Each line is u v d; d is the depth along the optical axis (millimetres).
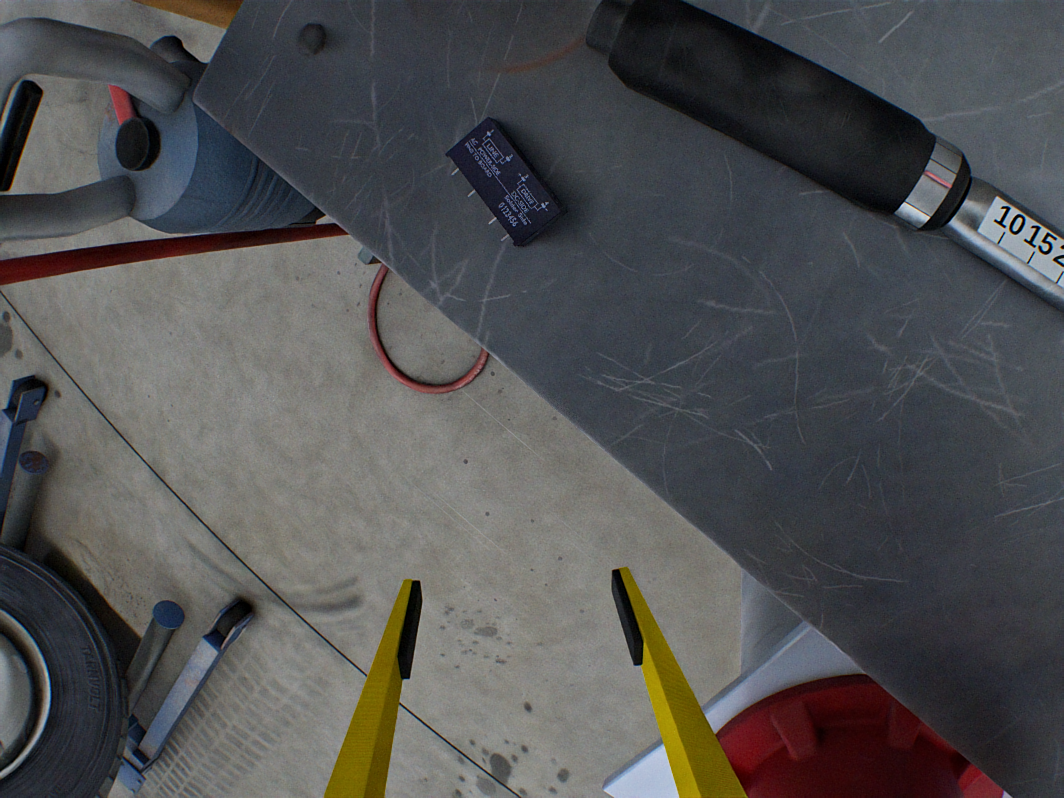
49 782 1262
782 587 236
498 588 1344
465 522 1326
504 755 1467
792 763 341
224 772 1853
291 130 248
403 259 247
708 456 233
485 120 216
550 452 1235
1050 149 173
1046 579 205
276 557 1508
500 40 216
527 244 232
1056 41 164
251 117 251
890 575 223
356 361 1306
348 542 1428
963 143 182
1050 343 188
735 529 236
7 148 258
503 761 1473
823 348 212
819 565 230
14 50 221
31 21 227
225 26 929
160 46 472
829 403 216
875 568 224
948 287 195
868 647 232
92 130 1376
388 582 1424
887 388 209
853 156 168
